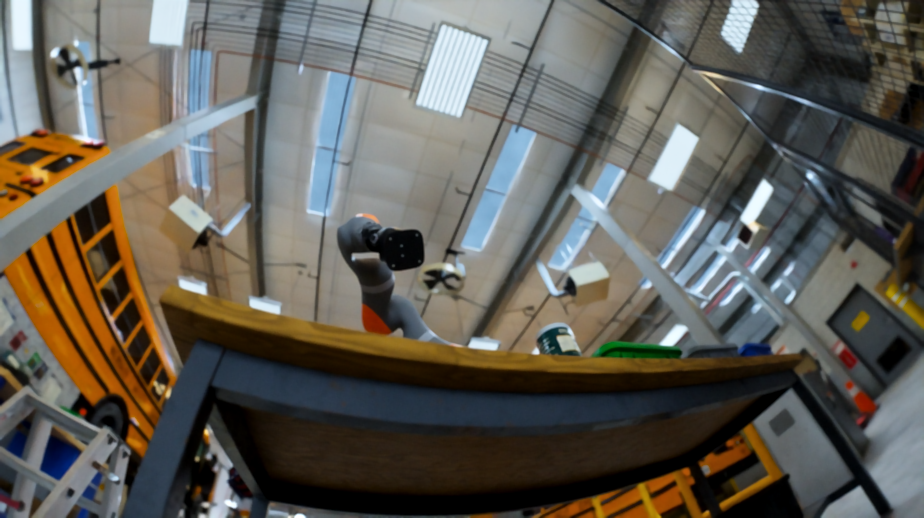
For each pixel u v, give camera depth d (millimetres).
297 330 412
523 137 6353
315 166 6247
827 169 1518
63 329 2198
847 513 528
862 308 3736
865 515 402
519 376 504
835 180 1594
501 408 492
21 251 974
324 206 6816
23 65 2659
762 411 995
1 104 2376
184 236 4394
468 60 3905
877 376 2999
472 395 498
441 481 794
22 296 1558
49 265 1969
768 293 6038
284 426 541
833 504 730
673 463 1221
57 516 264
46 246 1905
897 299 1714
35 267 1744
